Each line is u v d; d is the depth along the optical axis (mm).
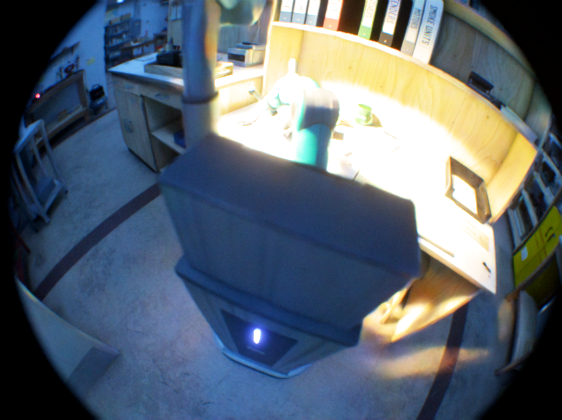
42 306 331
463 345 1029
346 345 245
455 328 1125
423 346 1051
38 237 1026
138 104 1211
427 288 1060
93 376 582
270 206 167
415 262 149
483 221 692
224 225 180
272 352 435
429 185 808
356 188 195
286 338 301
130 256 1199
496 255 1631
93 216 1326
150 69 948
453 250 575
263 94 1066
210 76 231
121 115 1529
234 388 837
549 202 1109
